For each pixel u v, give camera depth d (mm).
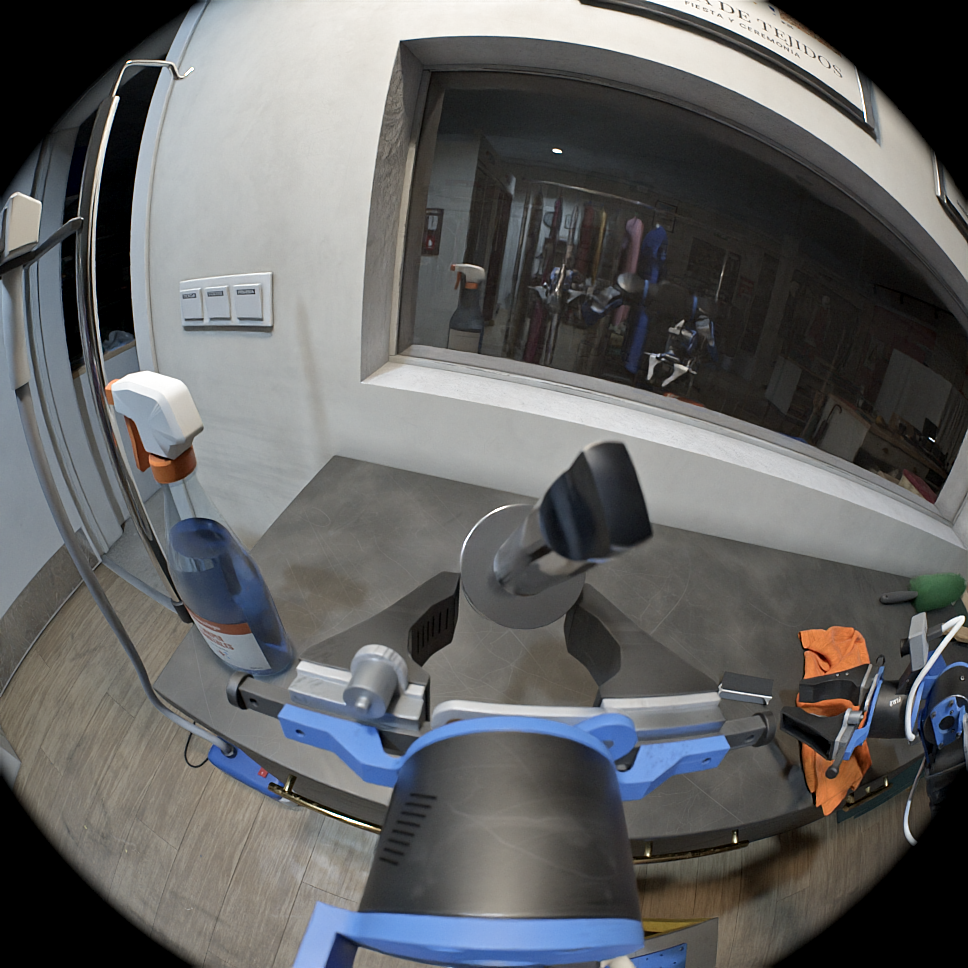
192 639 314
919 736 109
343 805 477
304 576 417
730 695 330
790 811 204
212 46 199
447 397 542
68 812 312
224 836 604
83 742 589
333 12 203
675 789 254
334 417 592
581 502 71
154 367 588
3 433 590
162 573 369
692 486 543
